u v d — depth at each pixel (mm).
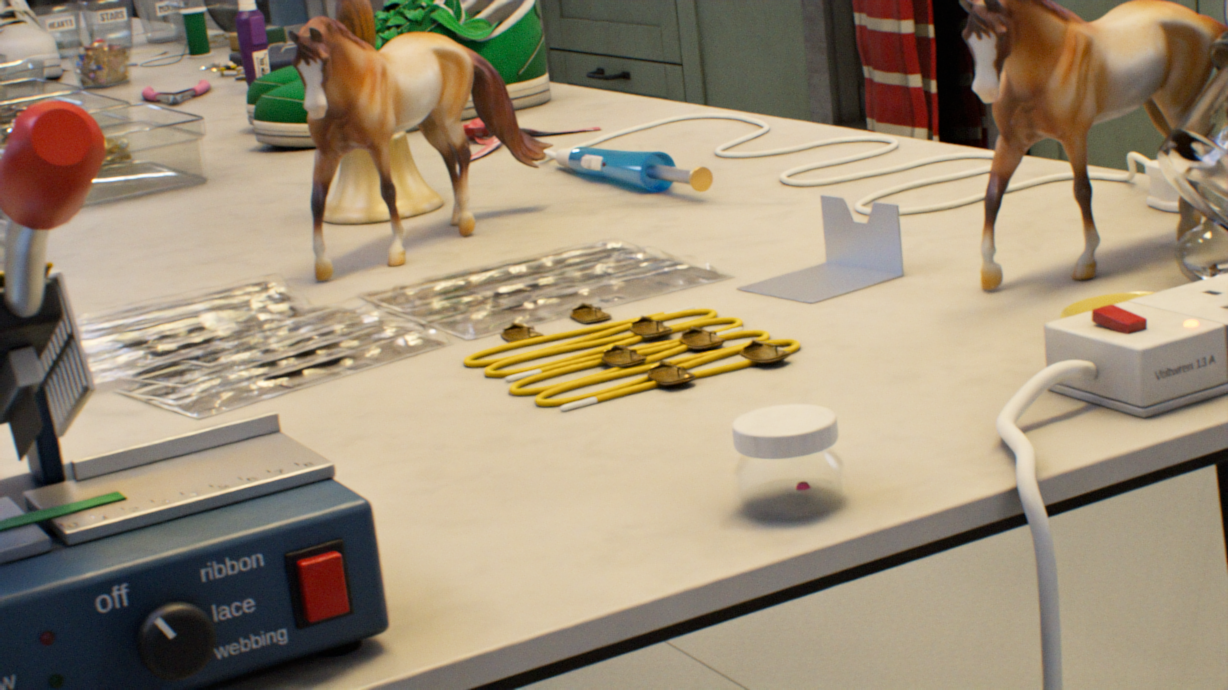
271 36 2563
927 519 790
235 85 2243
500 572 778
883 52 3619
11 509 720
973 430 876
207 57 2530
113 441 998
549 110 1838
